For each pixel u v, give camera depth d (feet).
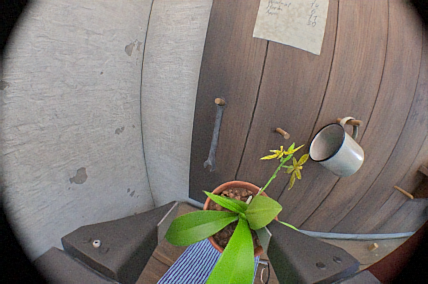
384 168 0.568
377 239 0.797
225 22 0.695
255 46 0.698
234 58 0.764
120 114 1.069
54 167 0.486
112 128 1.008
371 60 0.445
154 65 1.106
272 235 0.185
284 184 0.923
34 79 0.283
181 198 1.600
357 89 0.547
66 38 0.384
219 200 0.318
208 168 1.104
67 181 0.588
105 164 0.979
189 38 0.922
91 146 0.808
